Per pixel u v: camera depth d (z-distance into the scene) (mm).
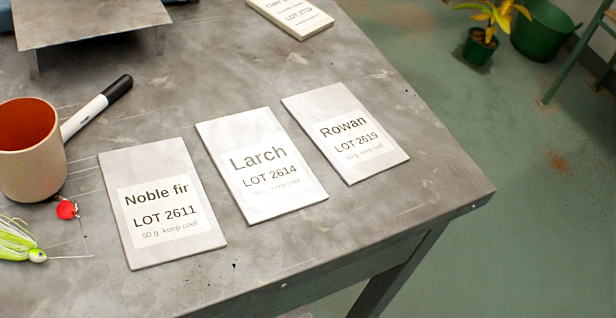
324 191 593
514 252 1751
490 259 1708
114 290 463
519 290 1645
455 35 2620
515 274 1687
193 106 643
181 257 500
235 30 764
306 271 531
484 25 2775
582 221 1930
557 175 2078
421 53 2430
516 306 1600
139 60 677
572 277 1728
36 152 452
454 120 2154
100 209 517
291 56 750
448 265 1657
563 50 2836
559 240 1834
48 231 485
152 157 571
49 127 516
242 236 536
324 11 850
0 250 445
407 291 1560
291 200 575
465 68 2436
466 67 2444
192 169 572
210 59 708
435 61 2413
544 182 2029
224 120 632
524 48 2631
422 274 1613
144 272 483
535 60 2646
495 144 2113
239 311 576
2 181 467
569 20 2617
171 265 495
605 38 2604
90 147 566
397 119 710
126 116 608
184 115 630
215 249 519
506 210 1877
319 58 762
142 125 604
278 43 764
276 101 681
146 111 620
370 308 896
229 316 573
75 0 650
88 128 583
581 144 2267
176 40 720
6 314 417
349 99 708
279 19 786
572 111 2430
